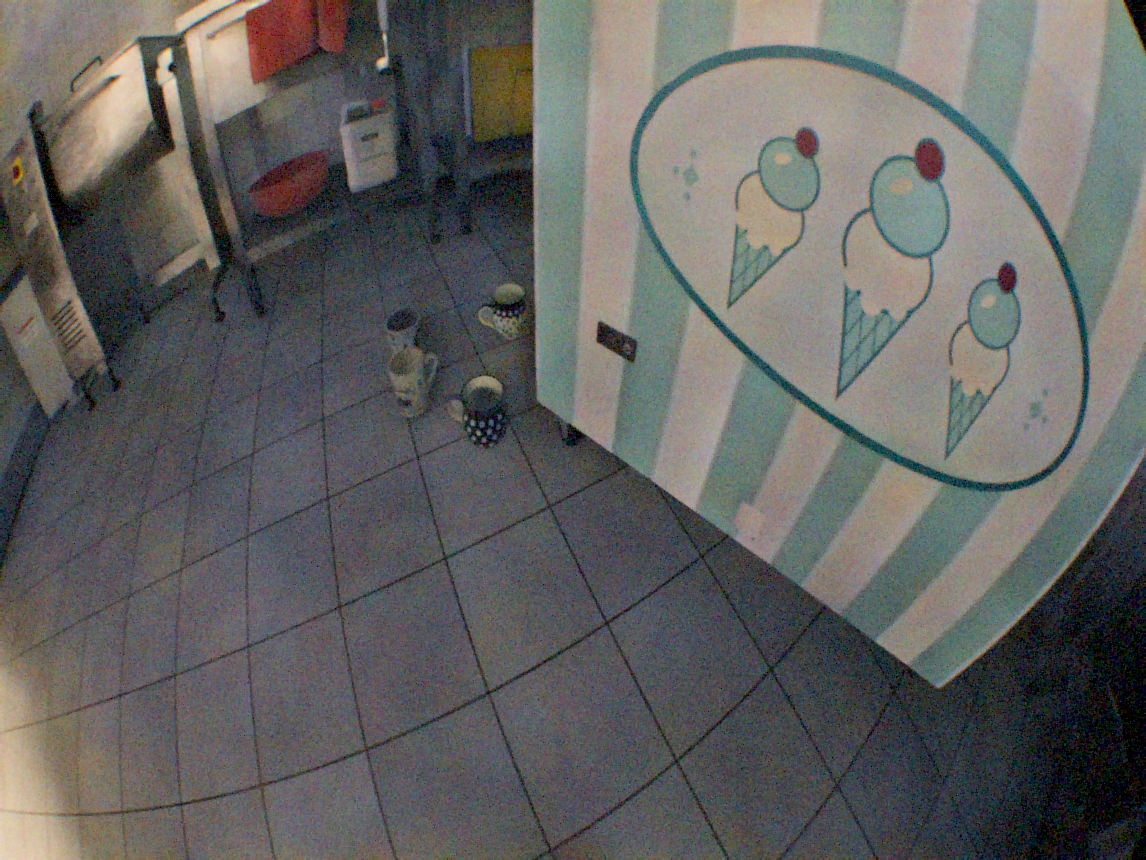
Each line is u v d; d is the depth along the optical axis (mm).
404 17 855
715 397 500
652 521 706
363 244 1380
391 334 868
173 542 614
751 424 480
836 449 407
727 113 322
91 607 467
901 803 365
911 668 470
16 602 352
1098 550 239
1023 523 234
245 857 327
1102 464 123
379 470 759
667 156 388
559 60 400
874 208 267
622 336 549
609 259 507
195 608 542
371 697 512
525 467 772
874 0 172
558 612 608
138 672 434
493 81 1240
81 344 741
